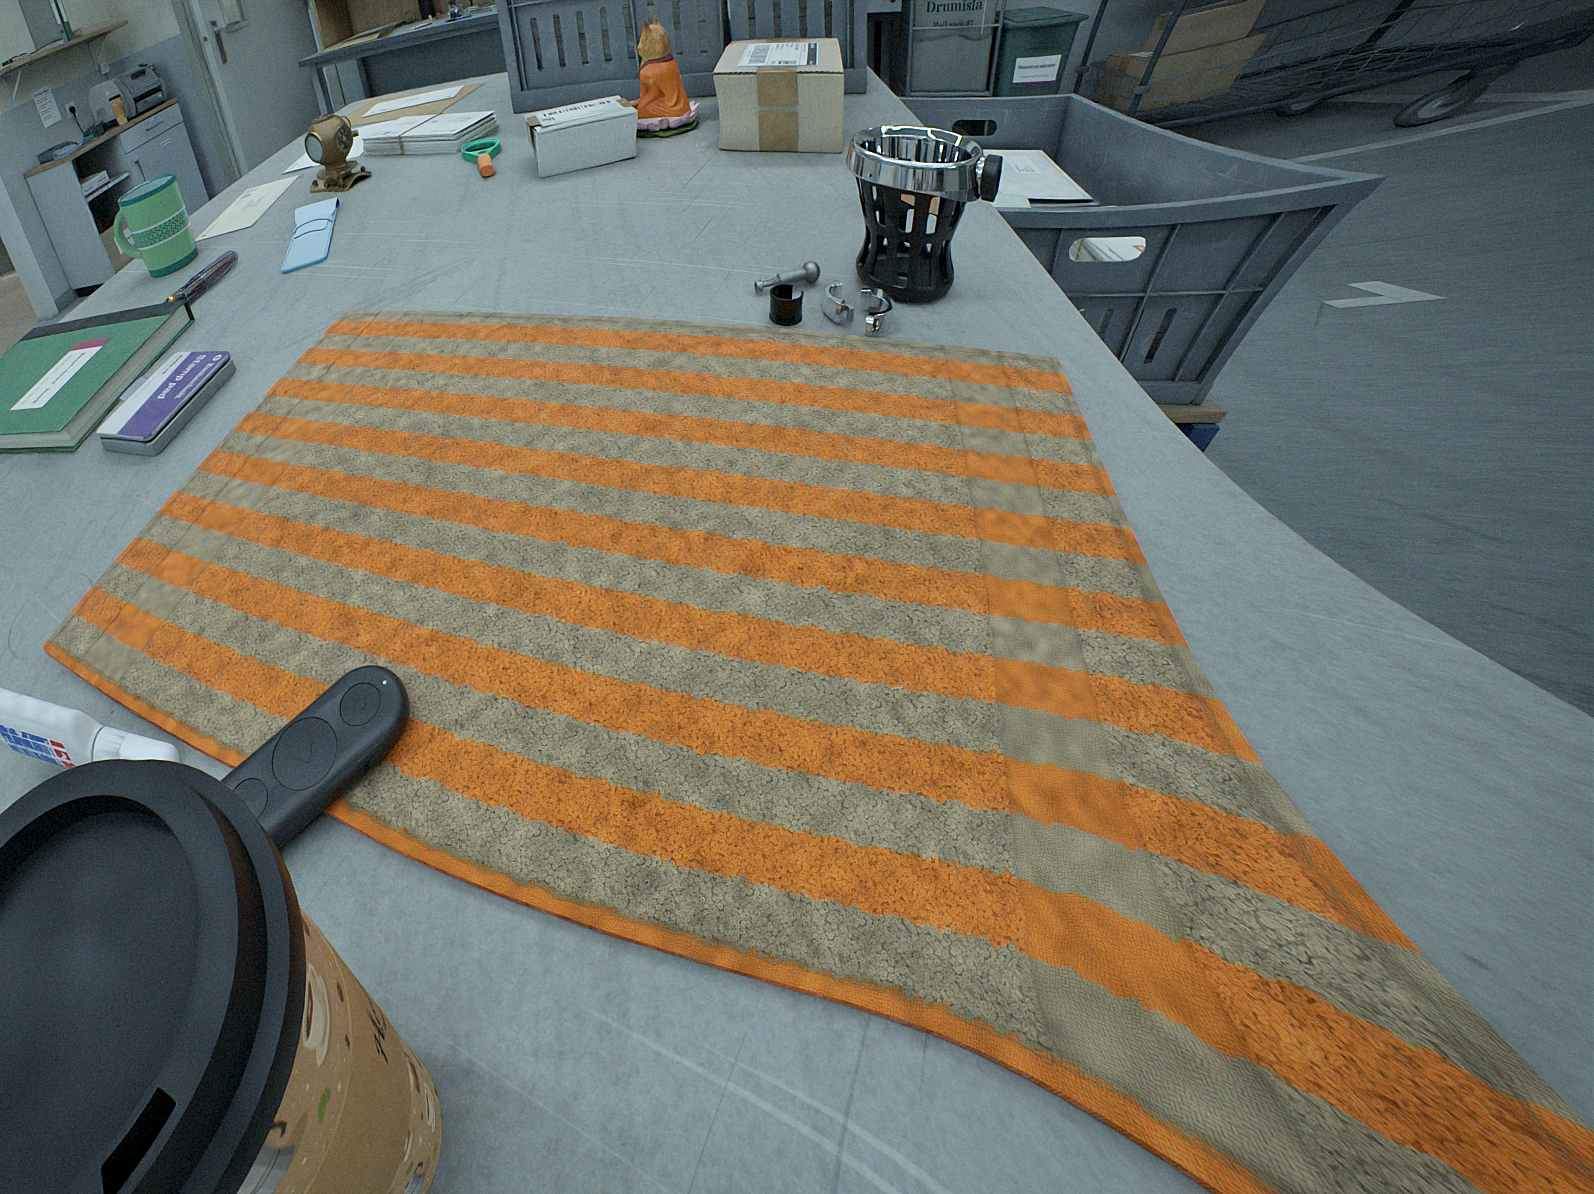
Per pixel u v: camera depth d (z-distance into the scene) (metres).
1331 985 0.160
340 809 0.272
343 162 0.998
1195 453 0.296
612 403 0.441
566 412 0.445
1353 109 2.202
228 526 0.434
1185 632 0.232
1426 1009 0.158
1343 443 1.144
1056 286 0.437
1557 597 0.910
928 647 0.260
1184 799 0.190
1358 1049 0.154
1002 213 0.758
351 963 0.226
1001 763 0.214
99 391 0.608
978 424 0.348
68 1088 0.081
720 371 0.441
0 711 0.285
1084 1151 0.148
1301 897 0.171
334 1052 0.108
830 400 0.394
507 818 0.255
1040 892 0.182
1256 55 2.310
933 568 0.288
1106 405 0.336
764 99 0.722
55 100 3.558
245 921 0.092
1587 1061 0.157
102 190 3.505
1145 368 0.797
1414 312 1.372
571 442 0.421
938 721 0.235
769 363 0.436
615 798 0.251
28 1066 0.084
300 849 0.265
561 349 0.504
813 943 0.193
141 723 0.331
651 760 0.259
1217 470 0.285
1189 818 0.186
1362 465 1.102
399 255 0.732
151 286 0.882
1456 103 1.966
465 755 0.280
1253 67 2.328
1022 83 2.269
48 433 0.580
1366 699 0.207
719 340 0.469
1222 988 0.161
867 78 0.961
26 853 0.111
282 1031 0.085
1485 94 2.048
